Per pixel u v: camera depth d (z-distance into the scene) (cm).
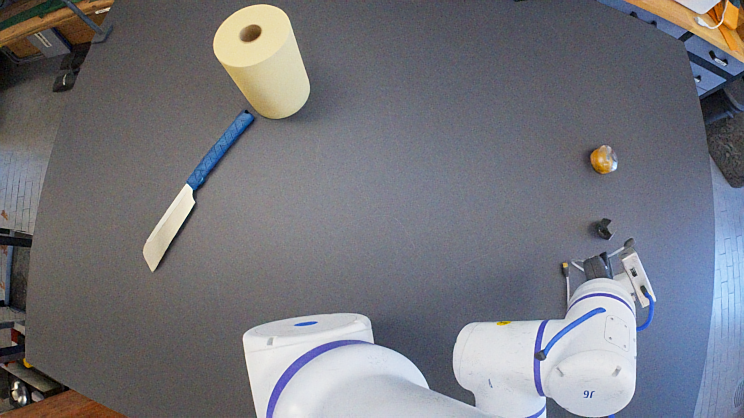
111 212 61.0
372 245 60.2
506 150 62.8
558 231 60.5
